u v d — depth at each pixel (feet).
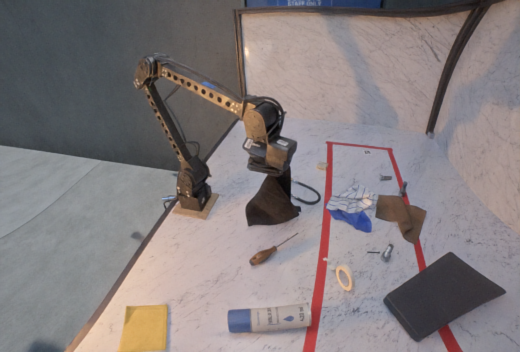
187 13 5.429
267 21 4.180
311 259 2.368
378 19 3.580
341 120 4.958
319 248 2.471
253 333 1.772
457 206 2.689
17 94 9.375
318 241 2.550
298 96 4.930
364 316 1.775
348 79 4.421
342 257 2.342
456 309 1.602
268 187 2.568
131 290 2.116
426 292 1.731
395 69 3.993
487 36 2.992
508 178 2.419
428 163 3.566
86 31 6.452
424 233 2.418
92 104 8.237
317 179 3.439
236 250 2.535
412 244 2.325
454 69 3.538
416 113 4.325
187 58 6.206
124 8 5.707
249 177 3.581
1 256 5.725
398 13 3.359
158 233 2.770
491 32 2.952
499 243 2.195
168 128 2.566
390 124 4.658
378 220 2.695
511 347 1.550
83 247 5.909
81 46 6.835
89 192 8.084
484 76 2.908
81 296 4.661
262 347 1.662
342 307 1.886
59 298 4.621
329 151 4.035
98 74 7.326
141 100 7.461
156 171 8.939
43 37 7.077
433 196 2.904
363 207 2.847
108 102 7.931
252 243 2.601
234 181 3.526
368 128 4.703
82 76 7.582
